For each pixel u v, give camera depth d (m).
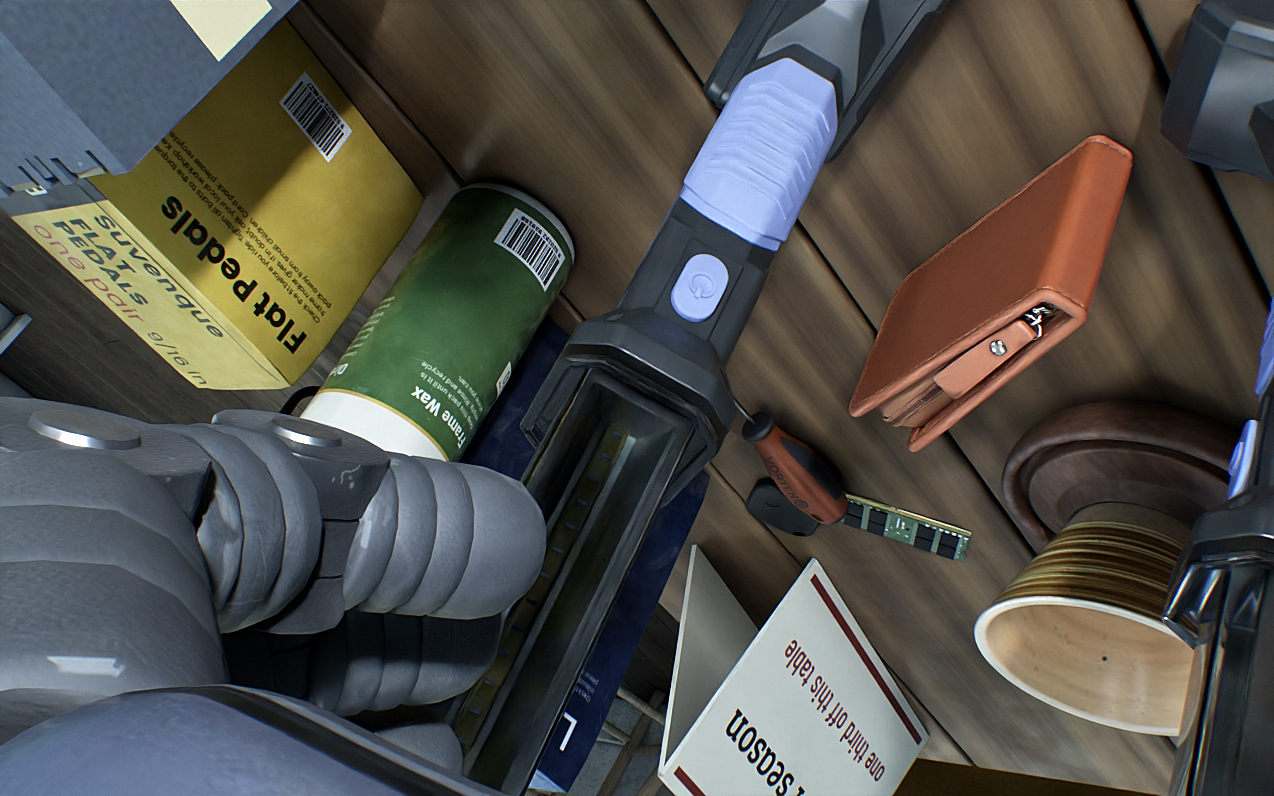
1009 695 0.754
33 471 0.060
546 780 0.598
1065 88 0.406
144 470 0.067
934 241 0.482
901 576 0.696
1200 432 0.482
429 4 0.495
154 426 0.077
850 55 0.372
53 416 0.070
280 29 0.534
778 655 0.716
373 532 0.088
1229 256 0.432
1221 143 0.367
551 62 0.492
